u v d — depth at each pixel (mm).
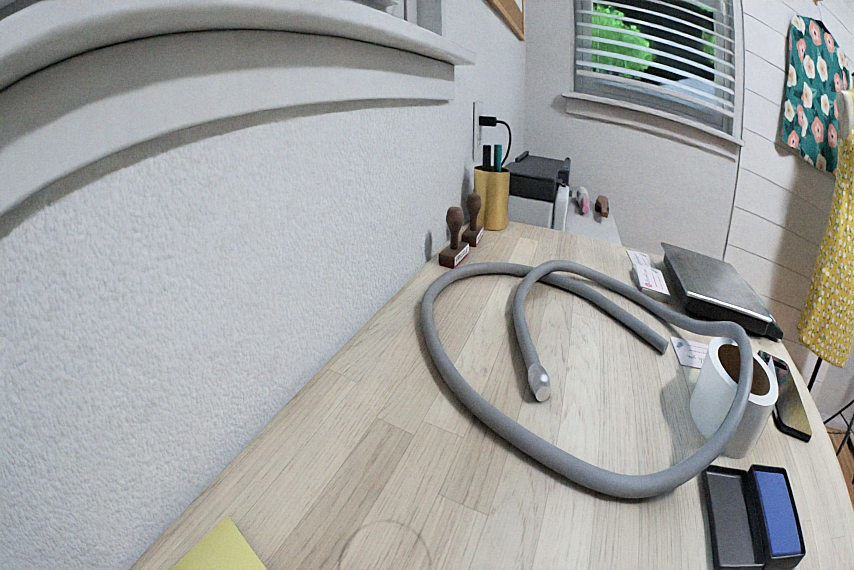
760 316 305
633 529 177
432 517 209
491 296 456
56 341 106
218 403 236
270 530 194
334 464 245
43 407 94
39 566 64
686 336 352
